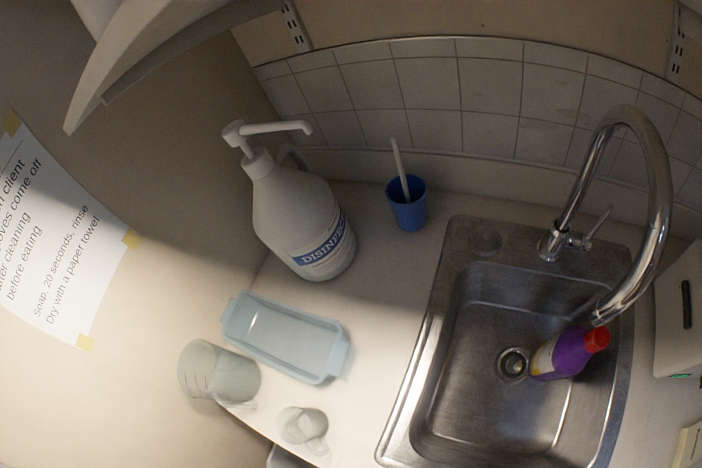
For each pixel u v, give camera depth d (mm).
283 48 413
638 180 307
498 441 409
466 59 319
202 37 227
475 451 382
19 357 135
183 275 433
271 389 453
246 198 548
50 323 200
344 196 655
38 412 138
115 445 266
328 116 526
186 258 436
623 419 219
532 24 230
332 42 379
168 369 406
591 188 381
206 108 410
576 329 326
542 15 210
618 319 317
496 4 231
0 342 106
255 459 659
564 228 351
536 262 428
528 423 406
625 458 172
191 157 409
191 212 432
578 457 249
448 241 506
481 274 498
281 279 581
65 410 192
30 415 120
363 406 397
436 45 319
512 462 319
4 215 127
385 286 502
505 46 273
